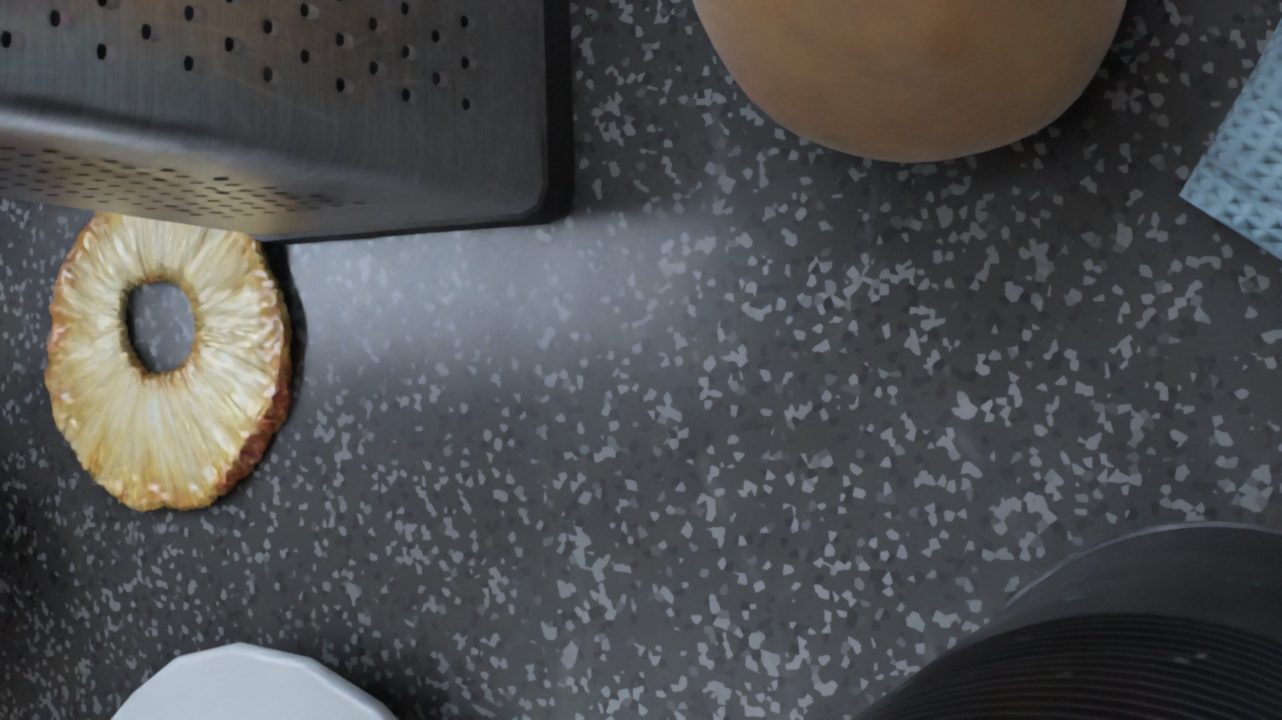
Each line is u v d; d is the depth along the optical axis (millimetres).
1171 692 138
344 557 320
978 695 143
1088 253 246
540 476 296
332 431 320
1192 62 237
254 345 325
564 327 293
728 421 277
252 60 221
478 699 304
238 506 334
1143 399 242
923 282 260
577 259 291
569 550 294
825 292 268
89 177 231
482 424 302
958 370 257
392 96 248
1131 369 243
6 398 372
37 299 365
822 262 268
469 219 292
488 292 301
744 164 275
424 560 310
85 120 195
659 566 285
